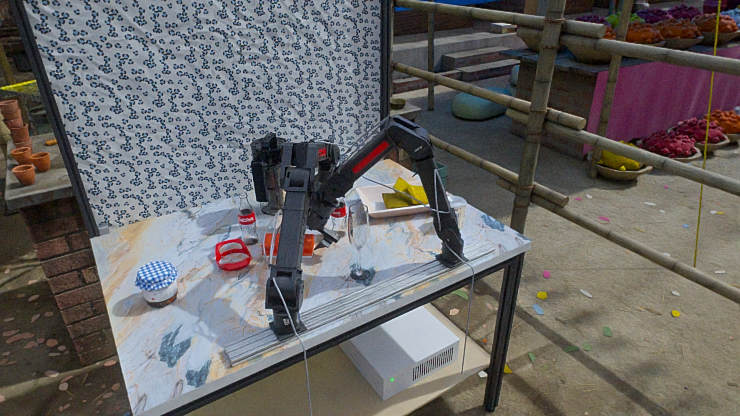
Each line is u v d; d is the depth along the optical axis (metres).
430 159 1.226
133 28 1.403
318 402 1.664
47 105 1.340
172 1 1.430
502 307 1.656
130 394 1.010
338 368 1.797
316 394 1.694
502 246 1.490
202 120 1.621
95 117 1.443
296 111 1.798
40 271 2.745
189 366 1.075
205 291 1.308
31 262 2.824
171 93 1.533
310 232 1.572
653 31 3.895
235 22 1.551
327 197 1.299
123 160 1.536
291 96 1.762
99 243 1.525
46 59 1.321
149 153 1.570
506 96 2.547
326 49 1.762
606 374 2.055
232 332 1.169
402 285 1.296
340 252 1.468
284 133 1.808
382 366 1.664
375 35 1.850
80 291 1.968
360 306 1.220
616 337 2.247
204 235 1.562
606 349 2.182
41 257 1.834
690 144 3.821
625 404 1.920
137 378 1.047
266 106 1.725
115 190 1.559
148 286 1.207
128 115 1.490
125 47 1.412
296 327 1.130
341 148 1.977
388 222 1.624
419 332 1.808
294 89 1.758
